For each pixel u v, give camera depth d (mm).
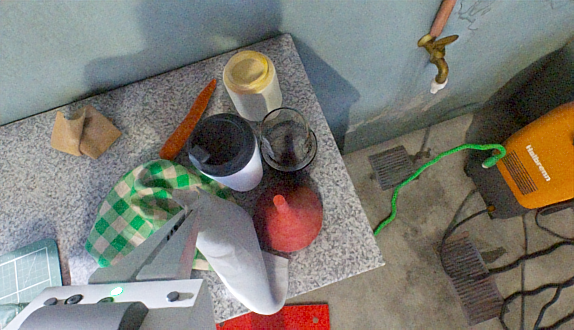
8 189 561
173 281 177
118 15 484
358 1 613
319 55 725
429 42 785
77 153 553
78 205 541
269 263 484
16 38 466
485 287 1204
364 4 625
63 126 539
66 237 524
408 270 1245
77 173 560
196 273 490
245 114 548
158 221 469
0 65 497
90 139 560
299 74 588
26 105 586
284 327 1204
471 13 763
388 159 1394
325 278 473
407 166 1377
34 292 496
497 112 1424
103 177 553
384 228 1302
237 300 473
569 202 1069
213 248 314
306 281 473
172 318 153
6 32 453
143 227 505
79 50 517
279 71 594
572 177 904
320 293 1244
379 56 804
